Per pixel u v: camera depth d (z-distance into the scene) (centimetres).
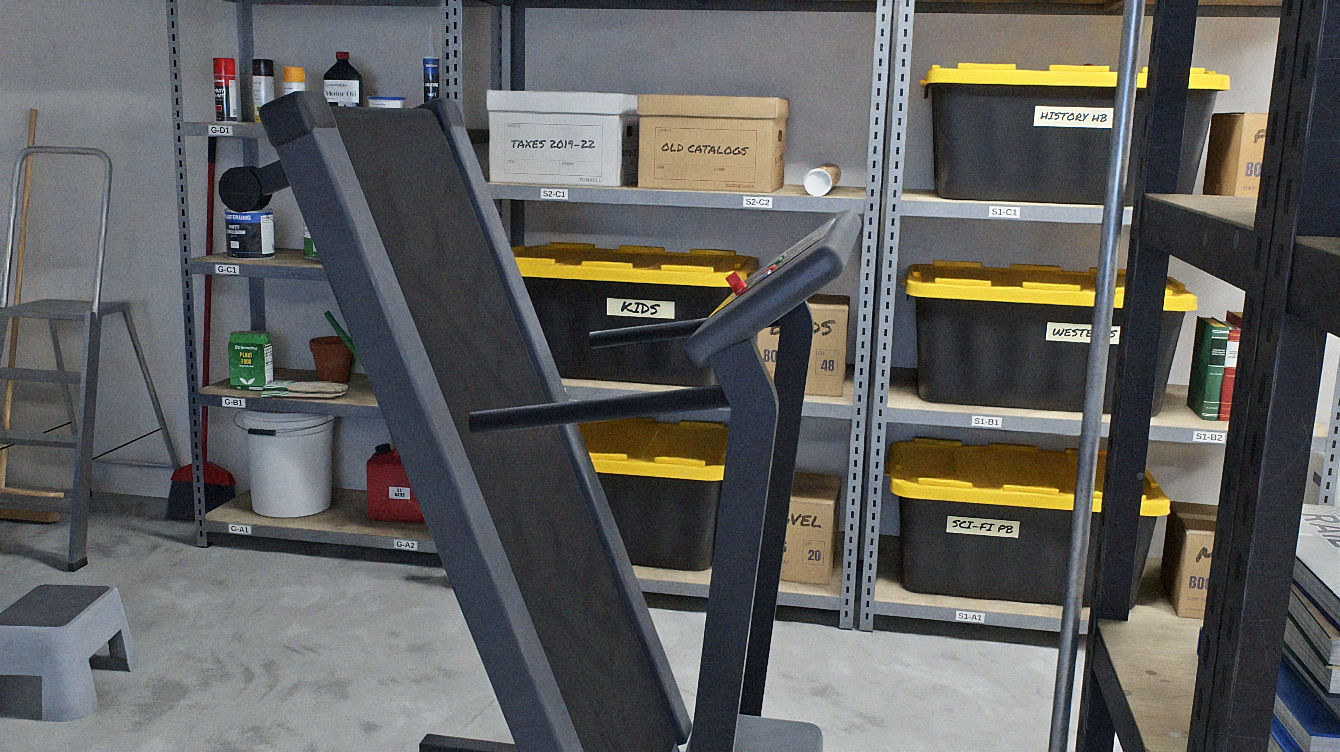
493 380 219.0
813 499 363.4
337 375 416.7
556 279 358.5
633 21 392.9
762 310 168.4
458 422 199.3
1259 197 76.6
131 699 304.3
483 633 192.5
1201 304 378.8
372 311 184.8
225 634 343.0
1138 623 124.4
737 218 399.7
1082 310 332.9
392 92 412.3
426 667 326.3
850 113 386.4
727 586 177.7
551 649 206.0
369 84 413.2
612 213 406.9
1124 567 124.4
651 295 354.2
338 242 183.6
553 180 355.0
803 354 241.8
